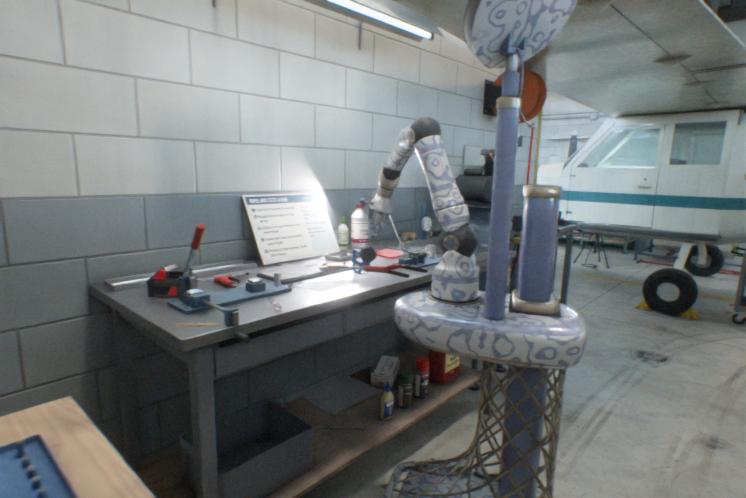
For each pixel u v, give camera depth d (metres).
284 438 1.797
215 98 1.772
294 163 2.098
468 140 3.172
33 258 1.411
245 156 1.906
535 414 1.259
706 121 4.480
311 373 2.369
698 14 2.108
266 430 1.868
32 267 1.412
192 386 1.181
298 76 2.045
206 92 1.742
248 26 1.830
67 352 1.517
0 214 1.338
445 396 2.246
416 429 2.342
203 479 1.214
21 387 1.437
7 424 0.783
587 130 8.362
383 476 1.977
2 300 1.370
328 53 2.152
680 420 2.477
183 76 1.669
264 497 1.532
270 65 1.931
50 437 0.747
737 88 3.522
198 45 1.693
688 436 2.328
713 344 3.605
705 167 4.529
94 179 1.503
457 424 2.395
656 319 4.196
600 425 2.409
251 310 1.301
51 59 1.375
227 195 1.870
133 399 1.617
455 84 2.960
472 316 1.176
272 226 1.960
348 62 2.252
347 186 2.369
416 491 1.515
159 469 1.663
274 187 2.035
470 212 2.722
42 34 1.351
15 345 1.410
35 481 0.622
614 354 3.361
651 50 2.623
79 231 1.492
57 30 1.376
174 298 1.402
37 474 0.655
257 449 1.786
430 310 1.223
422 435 2.290
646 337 3.726
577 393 2.754
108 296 1.412
